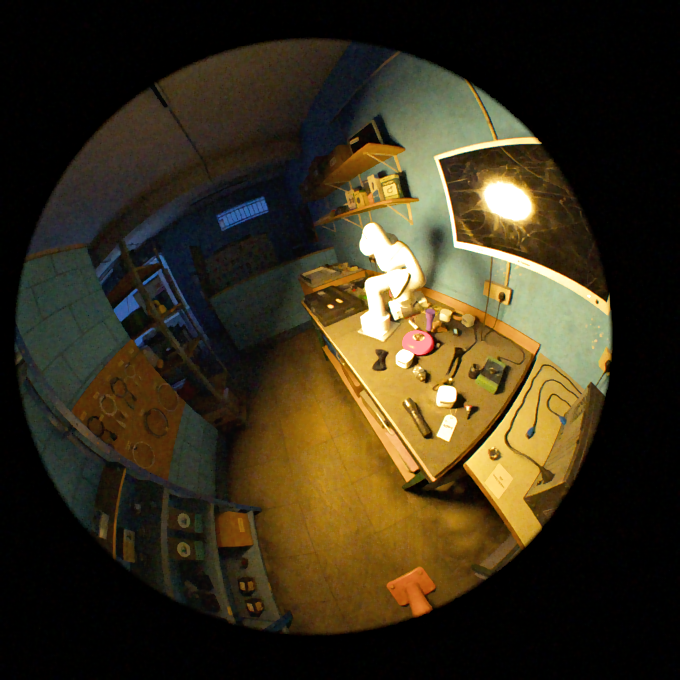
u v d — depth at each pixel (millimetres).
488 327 599
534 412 216
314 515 748
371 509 695
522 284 361
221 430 1417
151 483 364
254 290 2210
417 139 405
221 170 1287
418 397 514
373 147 512
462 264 664
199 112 365
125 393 565
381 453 1003
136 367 746
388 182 668
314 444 1225
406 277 455
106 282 2172
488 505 341
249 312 2332
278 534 649
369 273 1651
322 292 1426
